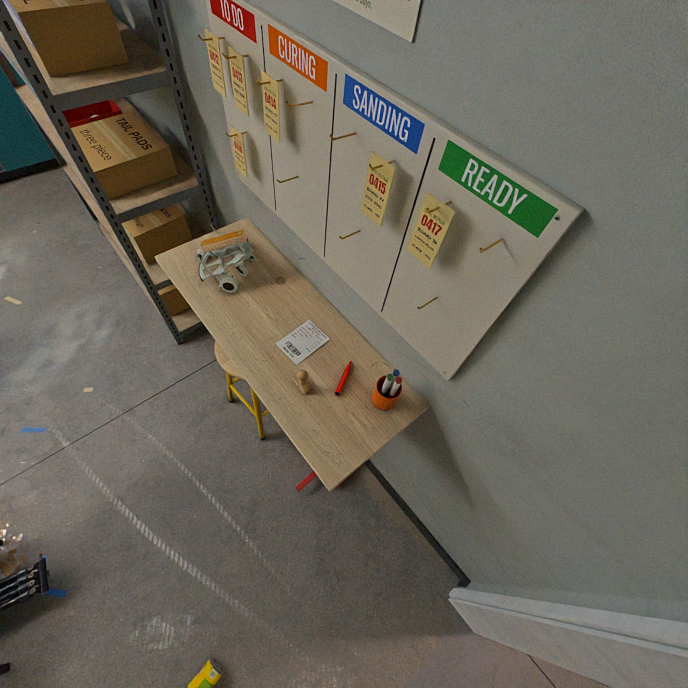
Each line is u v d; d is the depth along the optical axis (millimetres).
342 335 1152
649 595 751
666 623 661
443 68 524
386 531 1711
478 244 610
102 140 1421
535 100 455
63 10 1002
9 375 1962
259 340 1116
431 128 567
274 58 773
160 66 1173
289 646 1460
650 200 417
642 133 393
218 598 1523
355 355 1116
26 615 1442
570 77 416
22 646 1393
